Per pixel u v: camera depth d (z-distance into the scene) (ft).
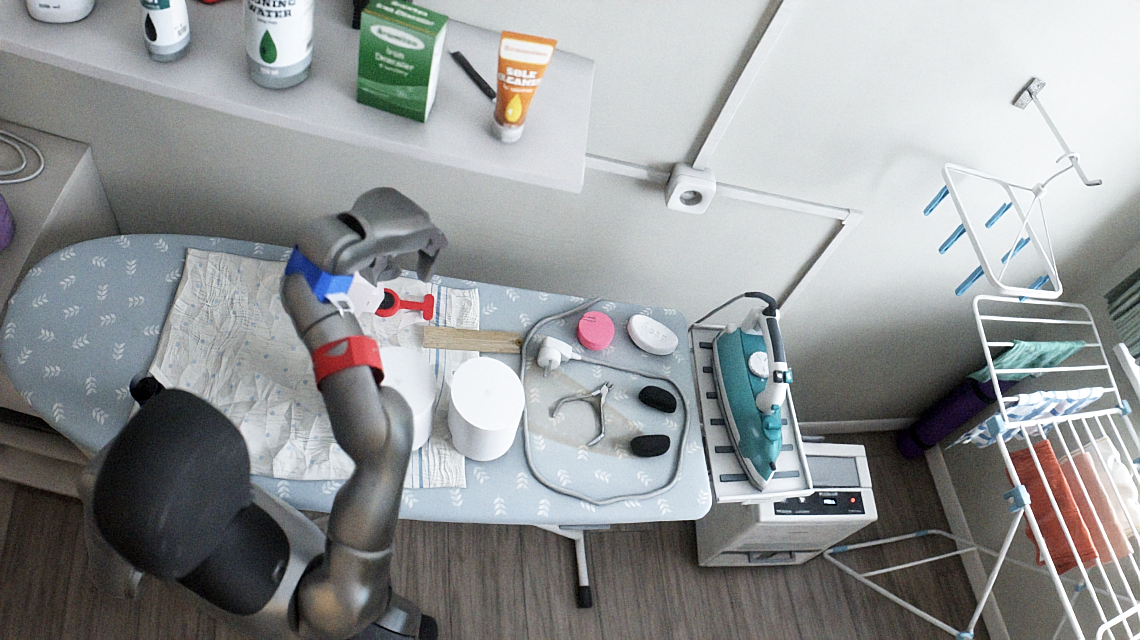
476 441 2.058
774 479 3.215
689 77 2.900
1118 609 3.740
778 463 3.304
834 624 5.309
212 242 1.756
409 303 2.367
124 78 0.979
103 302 1.205
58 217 1.216
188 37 1.170
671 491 2.734
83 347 1.056
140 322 1.320
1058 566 4.249
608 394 2.866
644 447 2.712
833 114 3.427
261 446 1.516
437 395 2.240
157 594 1.717
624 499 2.536
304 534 1.169
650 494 2.633
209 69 1.237
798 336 5.103
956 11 3.196
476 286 2.722
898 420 7.446
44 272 1.001
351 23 1.779
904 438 7.395
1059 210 5.036
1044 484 4.250
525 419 2.462
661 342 3.198
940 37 3.289
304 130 1.468
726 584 4.985
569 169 2.143
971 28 3.316
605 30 2.537
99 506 0.511
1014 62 3.618
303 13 1.361
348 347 1.299
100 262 1.253
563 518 2.303
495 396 2.123
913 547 6.523
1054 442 6.270
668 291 4.059
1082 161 4.629
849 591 5.675
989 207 4.645
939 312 5.638
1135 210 5.519
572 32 2.474
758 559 4.818
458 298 2.602
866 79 3.326
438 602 3.286
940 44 3.325
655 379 3.108
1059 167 4.580
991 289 5.653
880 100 3.475
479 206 2.922
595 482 2.512
